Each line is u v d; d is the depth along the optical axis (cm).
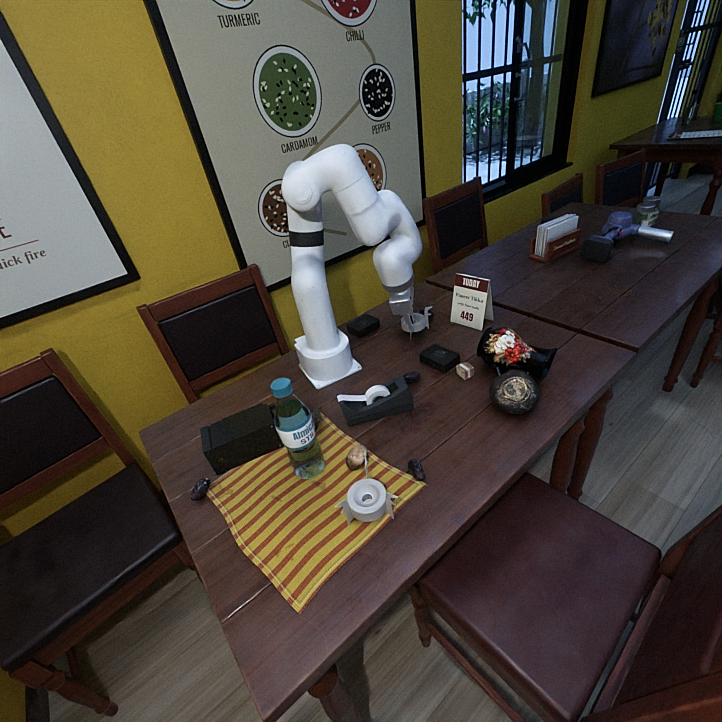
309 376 98.8
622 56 247.0
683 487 138.6
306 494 70.6
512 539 87.9
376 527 63.2
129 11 102.1
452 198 185.8
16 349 114.5
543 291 116.6
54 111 100.6
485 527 91.1
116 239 117.4
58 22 95.2
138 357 136.6
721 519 63.0
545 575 80.8
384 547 60.4
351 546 61.2
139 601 135.8
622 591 76.3
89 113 104.8
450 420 80.0
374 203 76.4
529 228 159.8
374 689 106.1
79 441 116.8
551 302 110.9
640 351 91.2
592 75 238.4
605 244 121.8
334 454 77.3
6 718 99.1
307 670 49.1
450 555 87.1
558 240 129.7
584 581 78.8
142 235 123.2
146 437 90.4
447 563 85.8
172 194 124.0
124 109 109.0
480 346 88.6
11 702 103.4
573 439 103.6
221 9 112.2
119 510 111.9
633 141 257.4
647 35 255.7
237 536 65.7
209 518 69.7
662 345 202.1
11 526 132.1
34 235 105.8
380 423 82.4
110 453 143.4
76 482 139.8
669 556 78.4
